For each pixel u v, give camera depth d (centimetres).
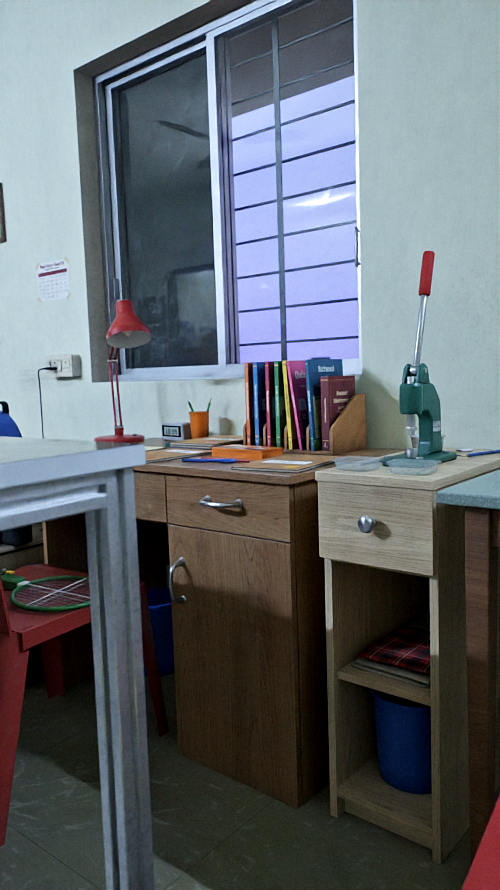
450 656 134.7
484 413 170.6
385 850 139.4
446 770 135.3
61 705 205.8
